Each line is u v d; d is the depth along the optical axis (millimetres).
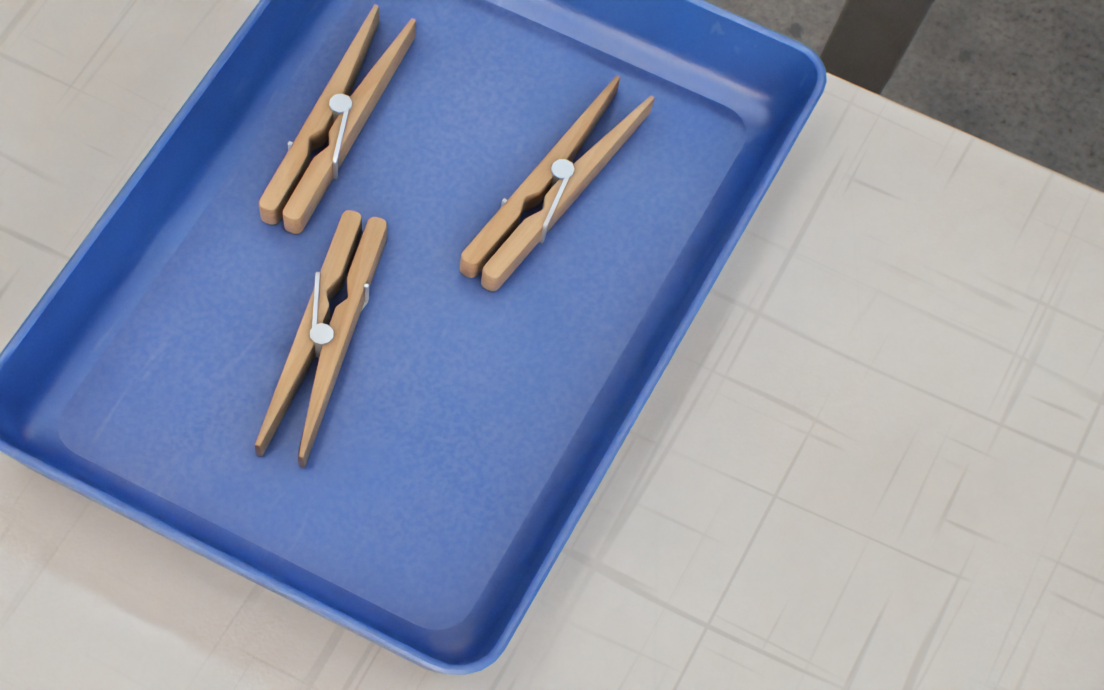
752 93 468
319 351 435
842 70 706
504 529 424
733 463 436
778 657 418
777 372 446
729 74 468
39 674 411
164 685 411
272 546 421
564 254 452
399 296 446
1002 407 444
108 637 415
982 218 464
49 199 458
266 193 445
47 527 425
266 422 422
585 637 418
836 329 451
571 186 448
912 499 434
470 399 436
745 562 427
